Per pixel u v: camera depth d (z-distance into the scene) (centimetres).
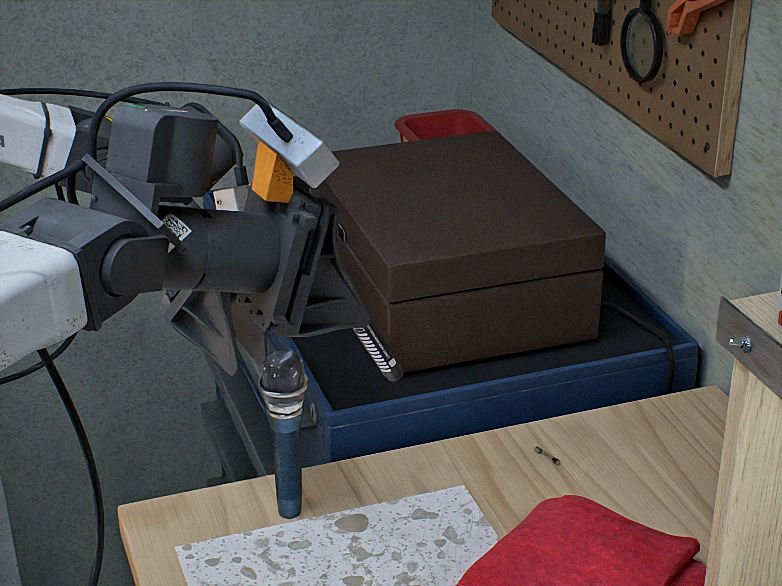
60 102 200.0
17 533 230.1
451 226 158.3
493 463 146.1
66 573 236.9
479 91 218.1
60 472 227.6
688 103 154.4
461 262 152.4
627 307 171.7
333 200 167.7
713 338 161.8
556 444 149.2
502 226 158.3
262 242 95.9
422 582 129.2
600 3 166.4
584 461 146.4
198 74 205.0
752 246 150.8
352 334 166.0
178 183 91.0
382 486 142.6
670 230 167.4
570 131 189.3
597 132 181.6
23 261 81.6
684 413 154.4
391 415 151.5
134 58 200.7
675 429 151.6
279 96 210.9
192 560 132.1
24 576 234.3
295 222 95.7
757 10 142.8
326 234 98.6
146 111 89.6
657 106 161.1
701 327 164.0
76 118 132.0
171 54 202.3
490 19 209.4
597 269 159.4
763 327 96.6
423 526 136.5
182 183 91.1
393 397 153.7
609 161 179.7
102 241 84.3
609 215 182.2
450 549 133.4
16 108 126.7
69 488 229.5
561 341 161.7
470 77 220.2
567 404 159.2
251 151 213.4
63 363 218.9
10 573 130.3
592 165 184.6
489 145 179.5
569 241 155.7
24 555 232.4
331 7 207.3
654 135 167.4
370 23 210.5
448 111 205.9
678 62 155.0
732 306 98.5
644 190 172.0
